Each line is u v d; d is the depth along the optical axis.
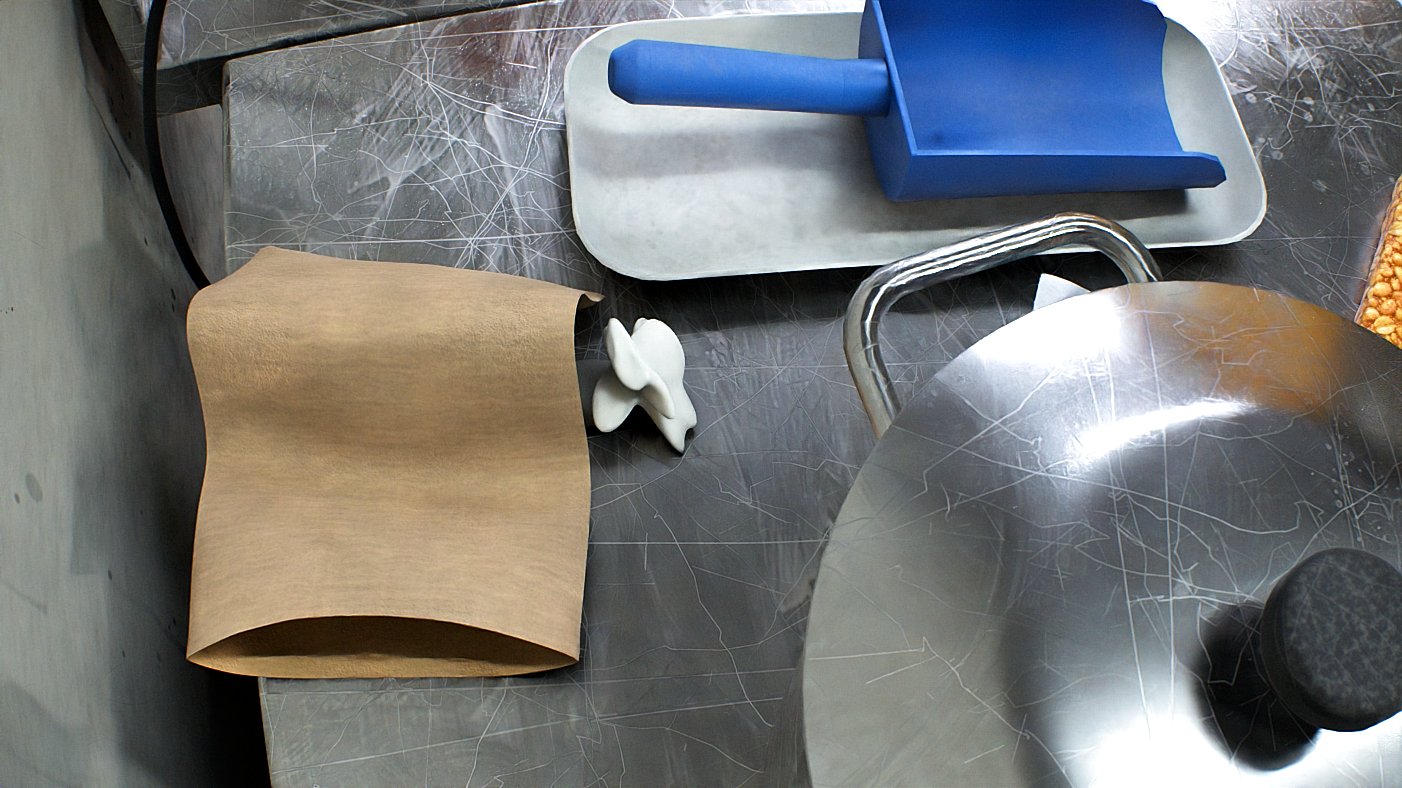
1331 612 0.215
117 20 0.548
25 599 0.412
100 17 0.608
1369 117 0.534
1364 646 0.212
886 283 0.314
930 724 0.238
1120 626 0.241
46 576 0.437
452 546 0.403
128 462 0.566
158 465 0.616
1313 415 0.266
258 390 0.420
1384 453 0.263
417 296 0.412
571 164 0.470
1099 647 0.239
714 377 0.458
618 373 0.418
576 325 0.464
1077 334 0.281
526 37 0.521
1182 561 0.247
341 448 0.431
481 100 0.506
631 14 0.529
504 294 0.412
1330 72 0.544
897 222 0.487
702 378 0.458
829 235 0.483
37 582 0.426
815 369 0.462
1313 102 0.535
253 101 0.501
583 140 0.483
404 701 0.402
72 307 0.518
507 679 0.407
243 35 0.593
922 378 0.462
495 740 0.399
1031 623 0.242
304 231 0.475
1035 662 0.239
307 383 0.416
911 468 0.266
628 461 0.442
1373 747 0.231
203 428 0.723
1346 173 0.518
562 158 0.495
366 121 0.499
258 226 0.475
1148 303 0.287
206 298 0.416
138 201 0.650
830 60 0.457
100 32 0.606
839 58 0.517
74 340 0.515
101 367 0.548
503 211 0.483
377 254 0.473
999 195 0.473
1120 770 0.229
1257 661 0.237
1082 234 0.326
